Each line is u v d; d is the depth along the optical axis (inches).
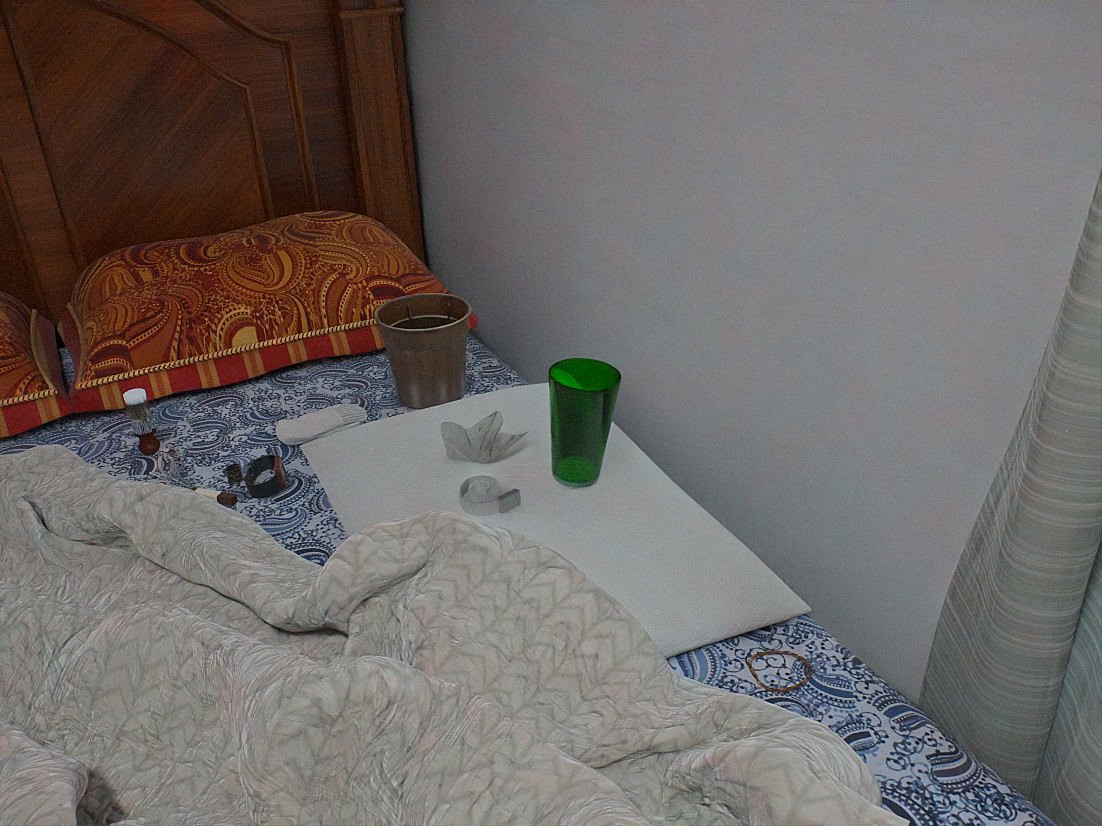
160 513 46.70
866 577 45.94
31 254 73.01
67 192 72.36
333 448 53.37
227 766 35.59
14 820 28.72
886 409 41.76
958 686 37.54
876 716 37.91
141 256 69.25
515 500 44.68
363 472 49.96
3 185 69.81
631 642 38.00
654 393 59.38
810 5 39.52
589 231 61.33
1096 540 30.52
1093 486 29.09
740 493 53.75
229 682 36.85
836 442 45.29
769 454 50.32
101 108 71.11
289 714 31.42
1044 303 33.48
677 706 37.01
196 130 75.01
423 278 71.53
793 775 29.64
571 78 58.29
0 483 46.83
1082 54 29.98
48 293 74.96
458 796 30.79
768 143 44.03
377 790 32.83
